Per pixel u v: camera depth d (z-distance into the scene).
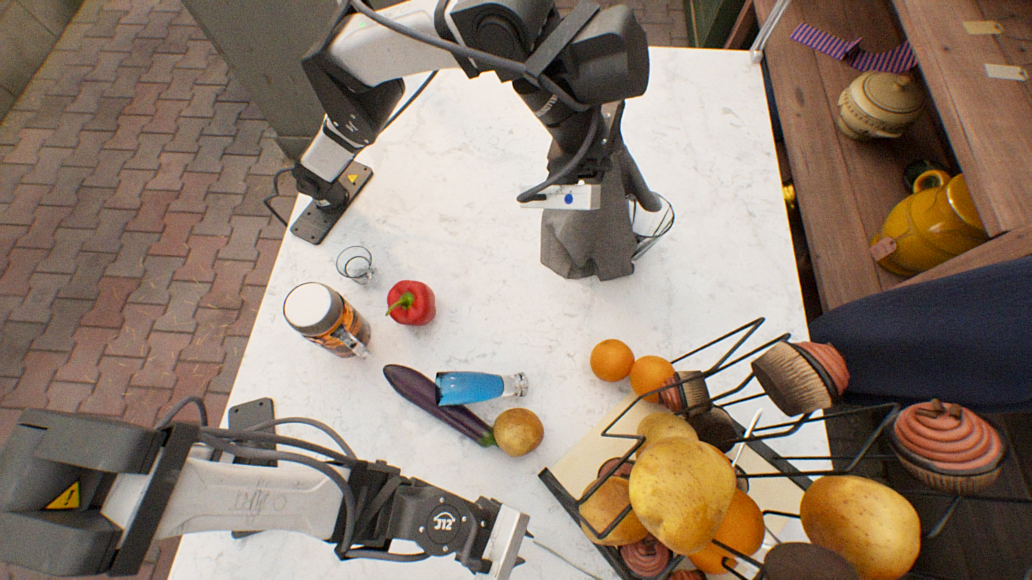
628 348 0.669
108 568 0.291
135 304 1.572
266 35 1.285
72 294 1.593
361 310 0.769
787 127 1.196
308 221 0.833
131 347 1.505
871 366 0.818
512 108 0.944
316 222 0.831
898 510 0.302
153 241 1.673
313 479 0.406
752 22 1.520
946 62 0.763
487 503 0.532
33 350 1.518
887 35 1.323
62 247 1.672
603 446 0.638
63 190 1.780
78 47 2.119
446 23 0.362
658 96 0.945
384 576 0.610
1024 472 0.935
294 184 1.759
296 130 1.660
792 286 0.764
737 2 1.618
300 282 0.794
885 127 1.075
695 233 0.810
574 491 0.612
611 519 0.480
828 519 0.328
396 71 0.445
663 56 0.992
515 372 0.718
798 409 0.348
